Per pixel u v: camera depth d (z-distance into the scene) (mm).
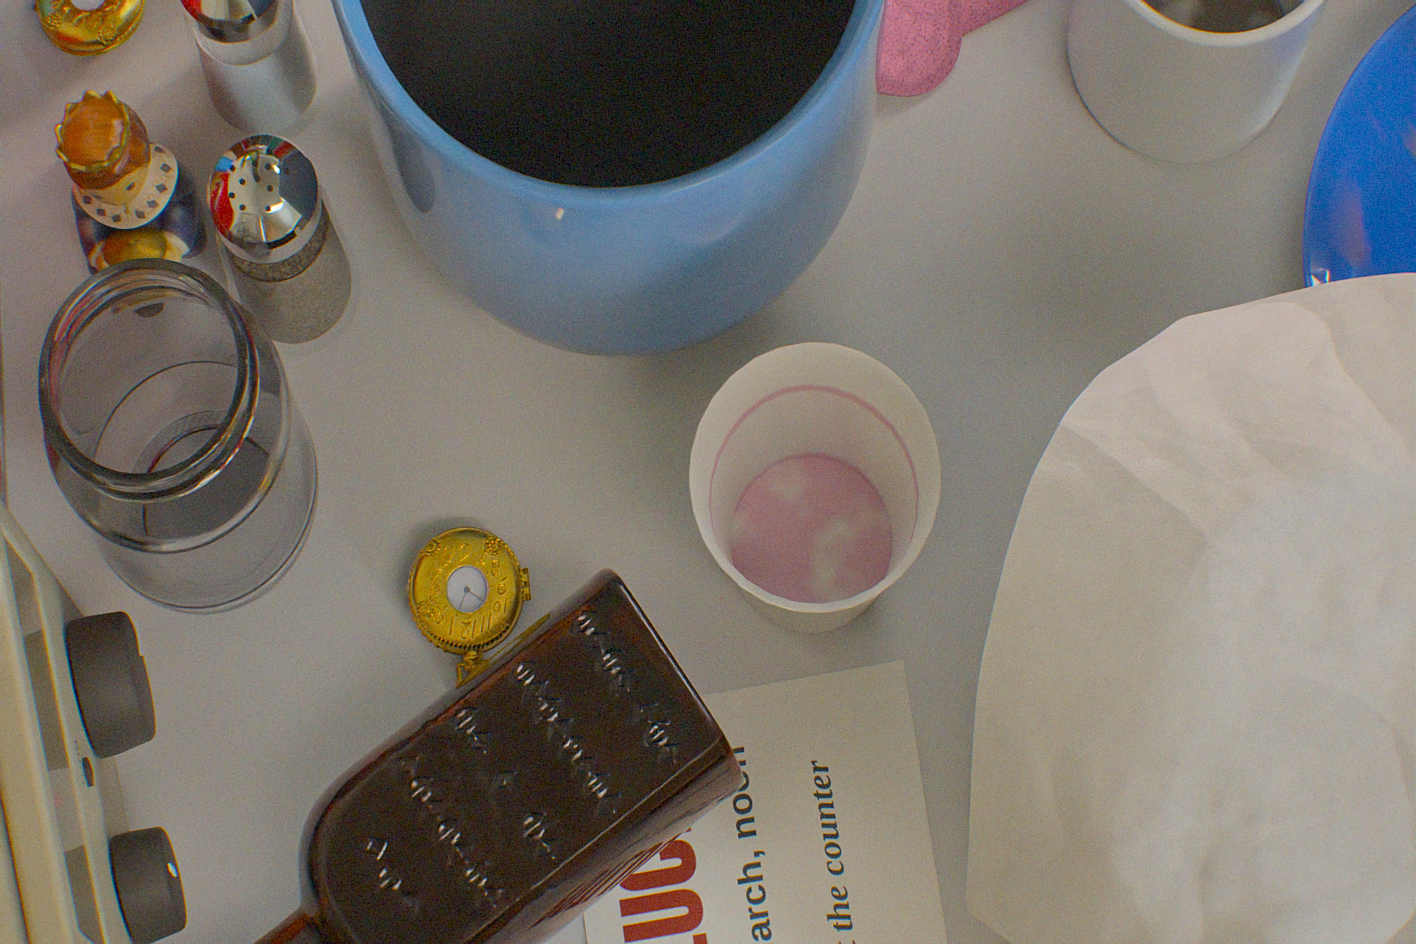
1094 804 814
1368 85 1013
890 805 973
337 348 1014
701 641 988
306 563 996
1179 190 1024
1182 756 804
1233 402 839
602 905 966
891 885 966
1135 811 808
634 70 1024
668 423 1006
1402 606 813
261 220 935
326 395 1010
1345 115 1009
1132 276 1016
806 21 1012
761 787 975
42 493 1003
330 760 979
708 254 901
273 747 981
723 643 987
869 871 968
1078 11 993
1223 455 829
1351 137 1009
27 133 1035
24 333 1017
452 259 941
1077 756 818
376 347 1014
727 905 966
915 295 1016
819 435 987
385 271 1020
